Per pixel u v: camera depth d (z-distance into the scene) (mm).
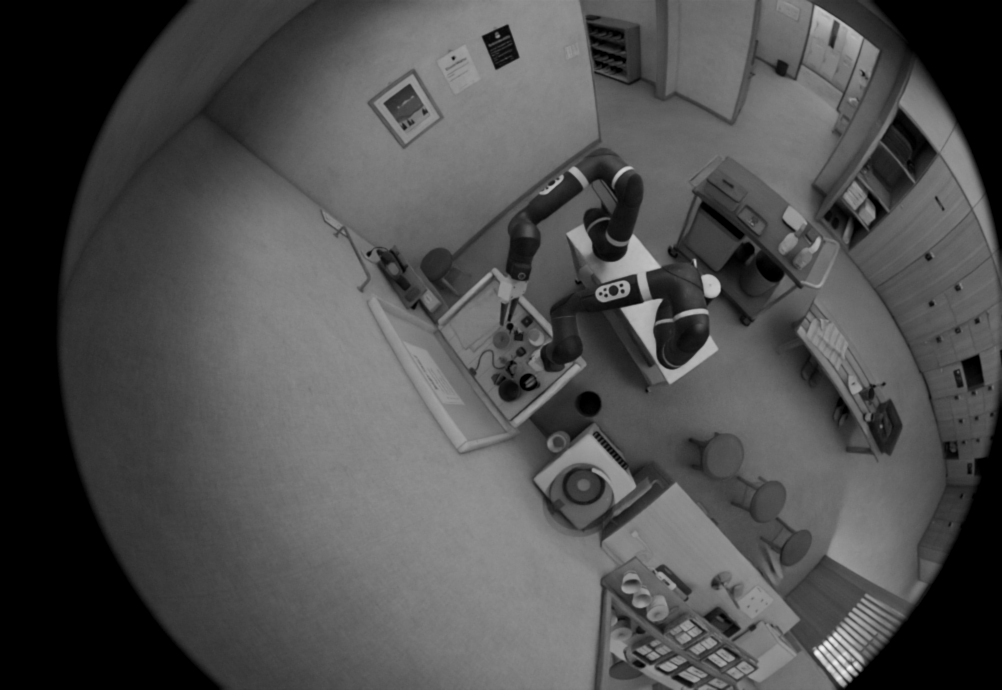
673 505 1141
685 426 1913
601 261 1615
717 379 1934
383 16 777
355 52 871
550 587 627
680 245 2092
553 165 2638
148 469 92
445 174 1969
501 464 1115
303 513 306
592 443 1154
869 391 1120
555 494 1130
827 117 2109
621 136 2710
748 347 1921
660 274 777
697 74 2201
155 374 169
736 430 1796
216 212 476
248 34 216
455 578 446
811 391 1666
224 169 579
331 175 1365
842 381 1271
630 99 2857
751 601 812
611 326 2239
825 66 1940
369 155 1452
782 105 2349
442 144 1747
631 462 1945
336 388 625
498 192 2475
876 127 702
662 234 2325
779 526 1444
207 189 452
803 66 2446
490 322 1572
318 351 654
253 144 847
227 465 235
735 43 1446
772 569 1320
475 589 453
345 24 690
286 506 287
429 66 1216
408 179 1791
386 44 941
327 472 419
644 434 1976
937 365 792
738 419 1812
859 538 998
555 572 714
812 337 1412
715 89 2195
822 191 1929
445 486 706
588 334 2267
